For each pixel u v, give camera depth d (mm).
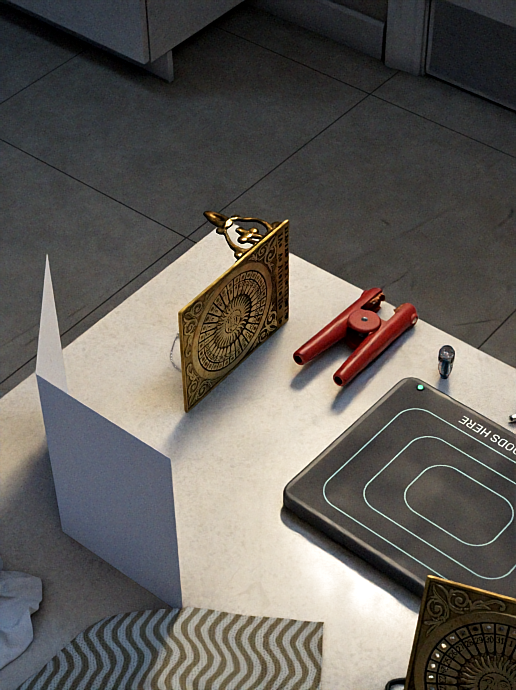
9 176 2921
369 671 1050
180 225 2806
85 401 1244
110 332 1303
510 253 2735
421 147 2971
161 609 1081
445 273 2698
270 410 1233
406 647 1064
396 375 1261
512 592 1076
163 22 3032
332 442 1185
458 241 2761
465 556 1100
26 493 1172
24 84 3149
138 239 2778
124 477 1021
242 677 1045
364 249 2749
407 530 1119
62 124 3044
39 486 1177
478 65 3035
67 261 2735
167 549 1041
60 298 2663
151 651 1049
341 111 3064
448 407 1210
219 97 3105
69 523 1126
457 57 3059
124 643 1056
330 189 2878
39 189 2890
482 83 3056
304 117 3050
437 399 1216
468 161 2936
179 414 1231
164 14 3023
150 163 2945
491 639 943
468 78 3073
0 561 1111
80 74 3174
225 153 2966
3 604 1094
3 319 2625
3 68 3194
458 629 949
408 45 3116
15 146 2992
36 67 3195
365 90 3117
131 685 1031
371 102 3085
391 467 1164
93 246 2765
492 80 3033
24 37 3281
